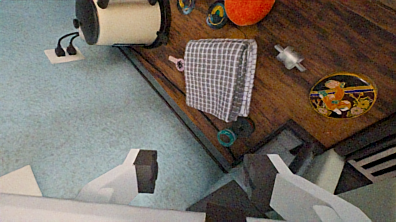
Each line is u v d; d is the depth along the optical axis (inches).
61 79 23.25
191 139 23.92
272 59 14.90
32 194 14.86
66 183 16.39
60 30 29.05
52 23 29.49
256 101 16.90
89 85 24.08
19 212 2.30
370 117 11.86
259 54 15.49
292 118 15.17
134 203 17.14
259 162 3.42
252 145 18.58
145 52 26.29
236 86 15.25
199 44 16.62
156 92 24.50
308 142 11.20
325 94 12.31
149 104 25.36
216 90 16.71
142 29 20.00
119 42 20.13
